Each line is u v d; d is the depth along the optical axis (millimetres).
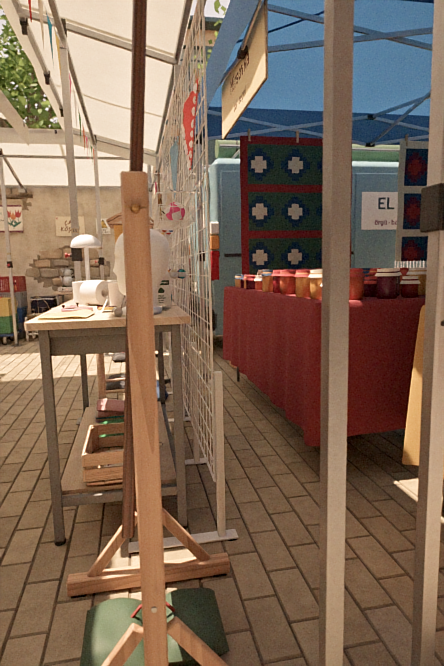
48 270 6545
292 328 2026
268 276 2603
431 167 801
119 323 1392
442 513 1636
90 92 3400
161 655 866
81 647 1090
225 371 3958
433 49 781
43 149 5382
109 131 4331
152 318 780
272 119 3629
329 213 664
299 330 1958
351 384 1851
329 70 642
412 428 1624
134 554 1441
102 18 2361
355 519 1610
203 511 1686
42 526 1613
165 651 866
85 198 6508
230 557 1415
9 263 5422
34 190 6374
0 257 6413
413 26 2948
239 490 1839
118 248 1469
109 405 2231
